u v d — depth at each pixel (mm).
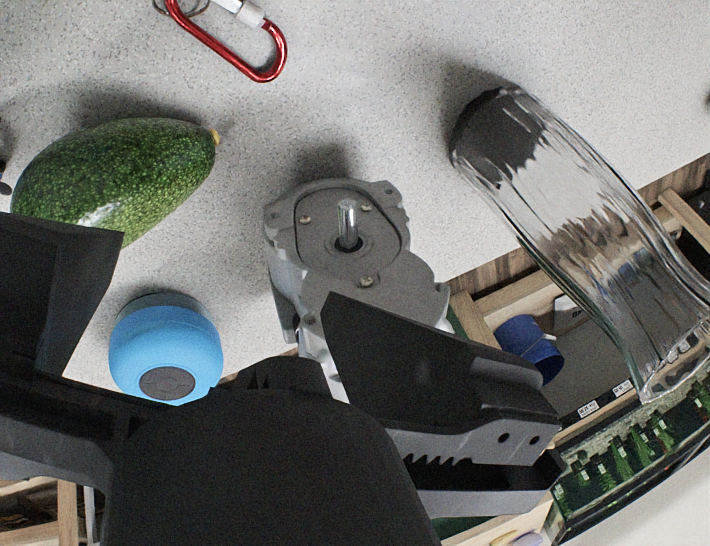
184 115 261
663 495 1479
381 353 148
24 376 82
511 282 1934
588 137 341
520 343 1774
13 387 79
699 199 1809
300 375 79
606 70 300
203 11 218
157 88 246
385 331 148
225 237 326
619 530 1478
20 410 80
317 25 244
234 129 276
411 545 56
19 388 79
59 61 217
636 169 379
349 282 235
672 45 292
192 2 218
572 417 1393
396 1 243
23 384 80
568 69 295
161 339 312
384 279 235
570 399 1932
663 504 1455
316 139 294
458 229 374
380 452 74
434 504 106
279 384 80
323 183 291
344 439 71
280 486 58
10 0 183
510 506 116
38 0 190
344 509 57
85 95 235
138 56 230
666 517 1414
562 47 282
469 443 108
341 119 288
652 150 367
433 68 277
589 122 331
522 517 1210
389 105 289
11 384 79
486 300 1853
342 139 298
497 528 1204
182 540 51
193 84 250
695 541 1281
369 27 251
